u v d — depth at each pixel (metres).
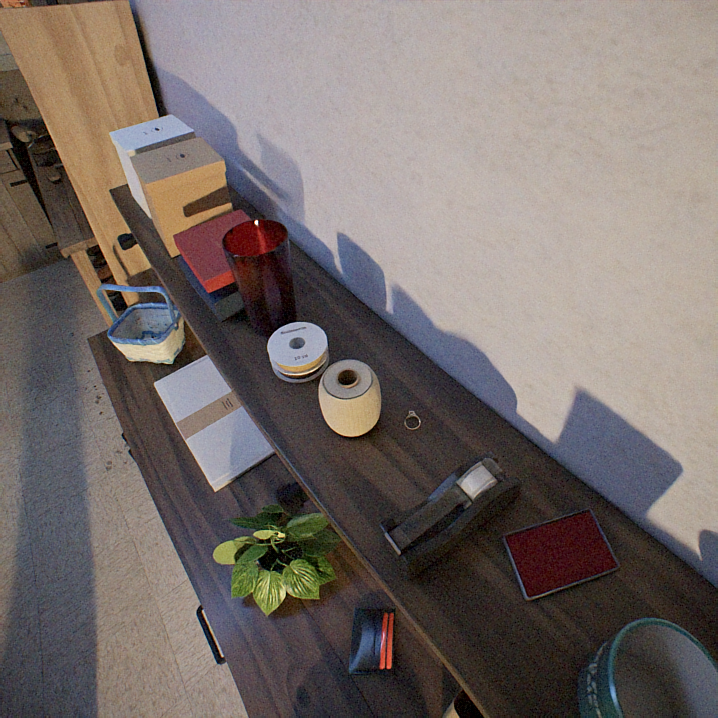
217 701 1.249
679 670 0.314
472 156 0.427
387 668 0.689
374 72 0.481
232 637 0.719
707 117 0.262
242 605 0.759
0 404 2.019
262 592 0.731
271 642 0.717
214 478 0.942
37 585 1.459
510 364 0.511
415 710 0.655
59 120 1.041
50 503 1.674
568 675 0.345
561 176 0.363
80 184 1.143
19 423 1.946
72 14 0.963
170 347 1.171
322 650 0.713
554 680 0.342
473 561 0.419
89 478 1.767
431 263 0.546
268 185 0.834
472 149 0.423
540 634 0.368
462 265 0.504
